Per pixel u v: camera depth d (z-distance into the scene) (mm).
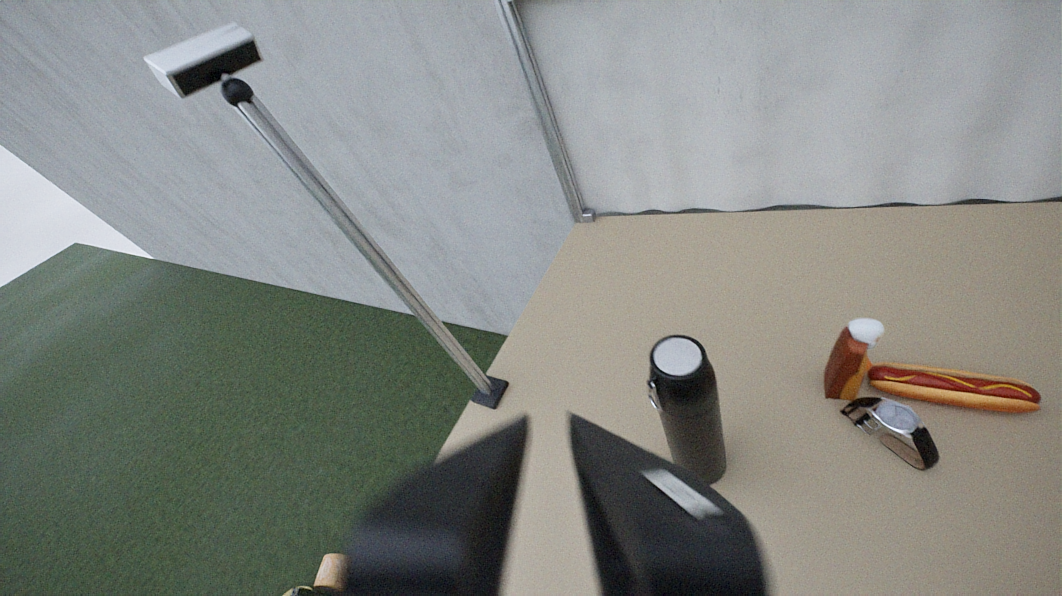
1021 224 598
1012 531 383
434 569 60
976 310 536
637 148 876
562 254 994
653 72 735
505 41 883
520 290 1688
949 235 630
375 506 67
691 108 761
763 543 446
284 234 2621
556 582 495
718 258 783
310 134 1552
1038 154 576
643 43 706
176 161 2552
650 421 598
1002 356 487
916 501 423
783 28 608
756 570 58
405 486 75
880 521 423
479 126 1106
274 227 2610
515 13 749
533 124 1015
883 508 429
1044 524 378
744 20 615
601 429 114
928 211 677
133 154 2888
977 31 518
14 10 1996
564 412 666
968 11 511
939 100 587
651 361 377
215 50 351
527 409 698
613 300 810
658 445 568
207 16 1310
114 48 1792
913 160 658
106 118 2572
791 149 735
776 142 735
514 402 720
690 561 58
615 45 735
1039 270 542
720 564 58
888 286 608
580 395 678
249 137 1817
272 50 1283
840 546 421
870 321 433
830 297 632
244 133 1811
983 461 426
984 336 510
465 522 64
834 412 513
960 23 522
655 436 579
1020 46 511
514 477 113
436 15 915
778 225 786
